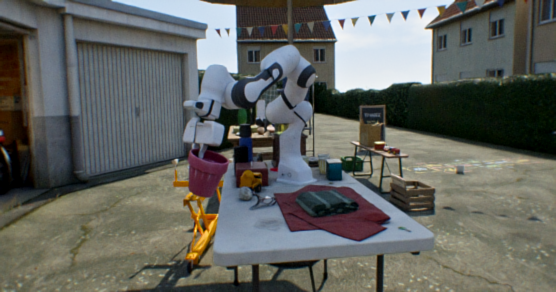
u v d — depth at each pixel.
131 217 3.981
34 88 5.215
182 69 7.911
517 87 8.194
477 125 9.657
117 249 3.127
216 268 2.752
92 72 6.079
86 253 3.052
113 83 6.447
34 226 3.739
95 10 5.686
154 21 6.726
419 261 2.793
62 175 5.525
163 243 3.247
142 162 7.063
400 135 11.490
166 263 2.847
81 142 5.778
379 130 5.331
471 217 3.755
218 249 1.102
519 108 8.155
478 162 6.732
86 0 5.519
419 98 12.742
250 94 1.338
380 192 4.735
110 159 6.435
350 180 1.967
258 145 5.502
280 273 2.656
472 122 9.869
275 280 2.555
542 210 3.922
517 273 2.566
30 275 2.678
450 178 5.515
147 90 7.109
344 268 2.712
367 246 1.135
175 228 3.620
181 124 7.955
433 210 4.015
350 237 1.161
